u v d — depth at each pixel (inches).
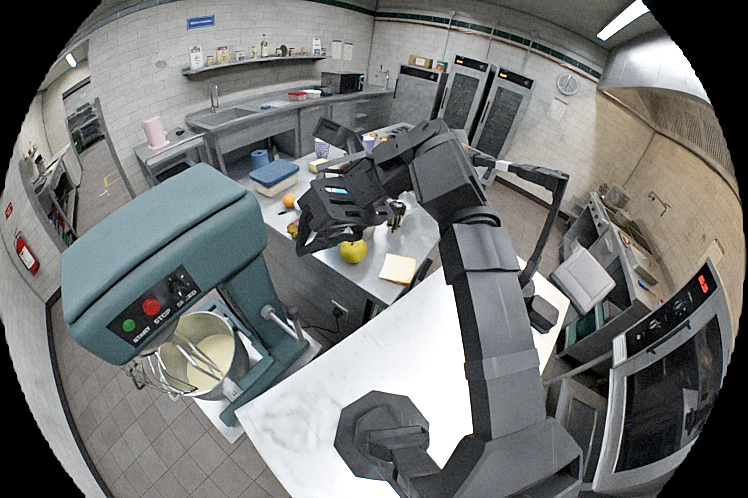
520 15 66.67
